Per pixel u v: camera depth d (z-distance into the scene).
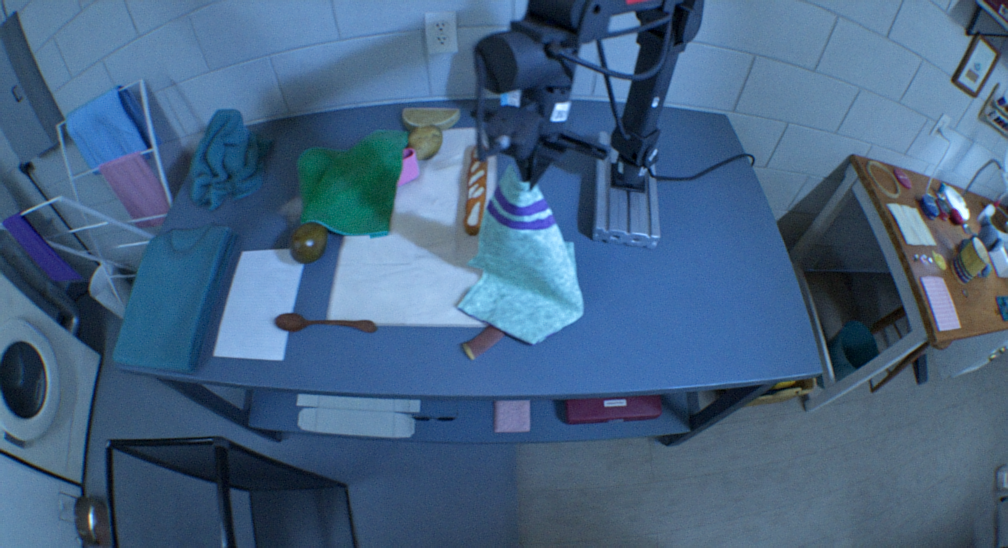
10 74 0.368
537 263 0.669
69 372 1.127
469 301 0.749
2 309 0.684
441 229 0.834
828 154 1.173
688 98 1.045
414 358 0.707
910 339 0.928
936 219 1.042
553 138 0.475
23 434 0.710
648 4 0.437
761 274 0.815
